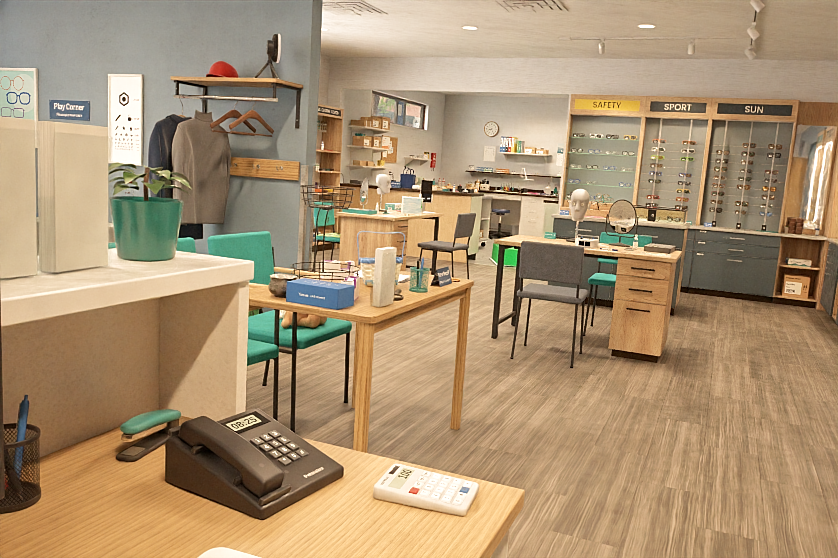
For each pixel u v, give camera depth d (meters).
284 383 4.110
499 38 8.138
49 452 1.177
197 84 4.810
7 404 1.095
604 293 7.240
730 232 8.307
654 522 2.732
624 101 8.775
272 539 0.957
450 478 1.143
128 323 1.302
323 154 10.489
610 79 9.002
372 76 10.227
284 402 3.791
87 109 5.316
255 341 3.208
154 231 1.204
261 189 4.824
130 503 1.028
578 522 2.690
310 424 3.501
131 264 1.176
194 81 4.637
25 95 5.528
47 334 1.146
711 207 8.557
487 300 7.211
